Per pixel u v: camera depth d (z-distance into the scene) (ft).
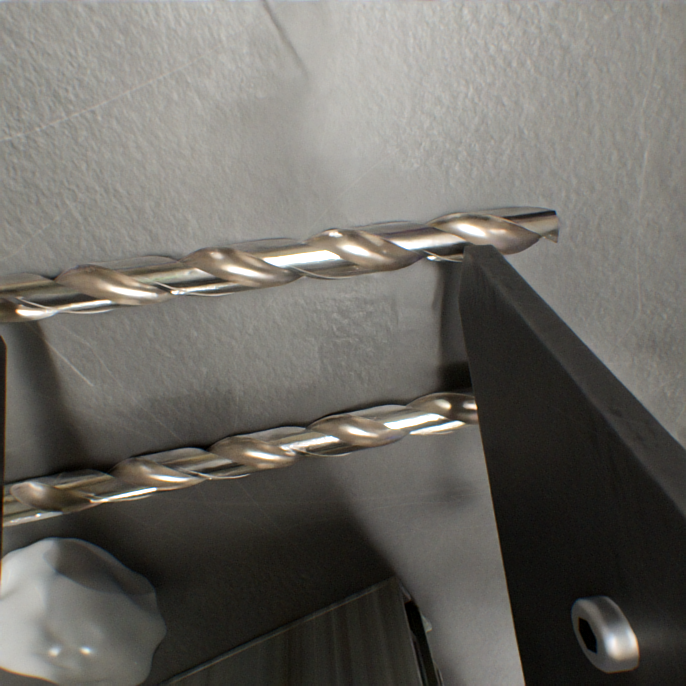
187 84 0.237
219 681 0.401
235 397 0.315
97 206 0.257
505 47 0.242
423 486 0.362
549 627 0.194
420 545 0.389
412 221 0.276
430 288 0.294
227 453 0.316
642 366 0.333
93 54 0.229
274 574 0.388
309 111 0.247
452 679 0.471
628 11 0.241
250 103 0.243
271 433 0.311
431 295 0.296
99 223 0.261
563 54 0.246
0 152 0.243
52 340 0.287
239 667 0.403
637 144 0.269
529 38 0.242
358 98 0.246
